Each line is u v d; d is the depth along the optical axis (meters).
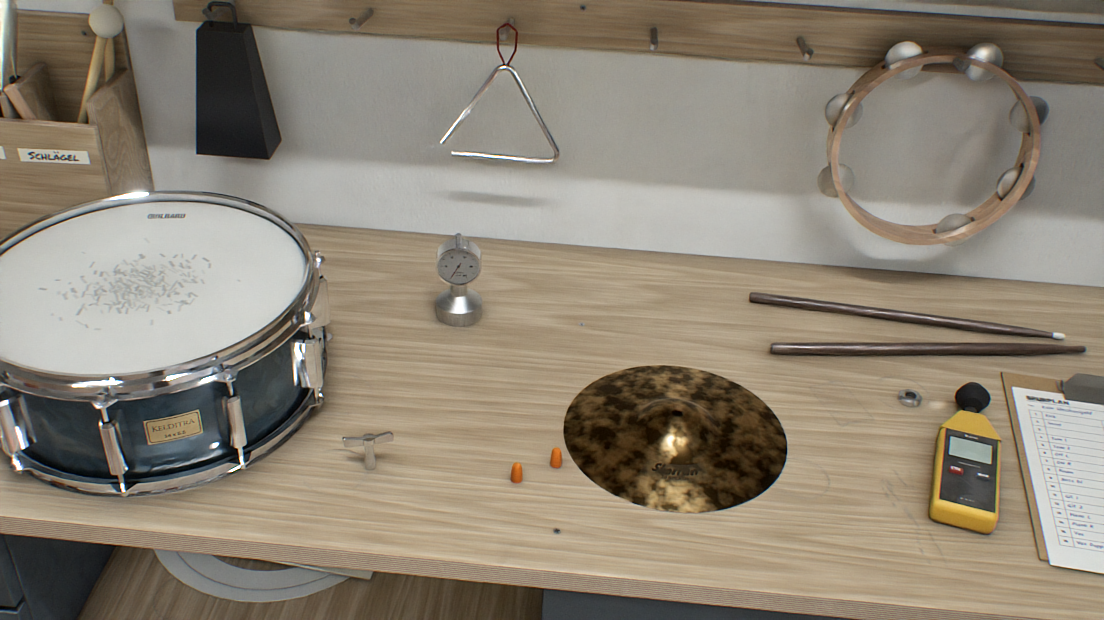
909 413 1.344
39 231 1.331
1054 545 1.170
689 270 1.586
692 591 1.121
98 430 1.144
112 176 1.509
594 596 1.147
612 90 1.495
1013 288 1.575
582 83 1.494
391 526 1.166
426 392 1.347
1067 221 1.538
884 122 1.483
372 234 1.637
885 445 1.295
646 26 1.418
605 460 1.249
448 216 1.631
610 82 1.489
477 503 1.198
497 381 1.368
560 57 1.476
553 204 1.603
